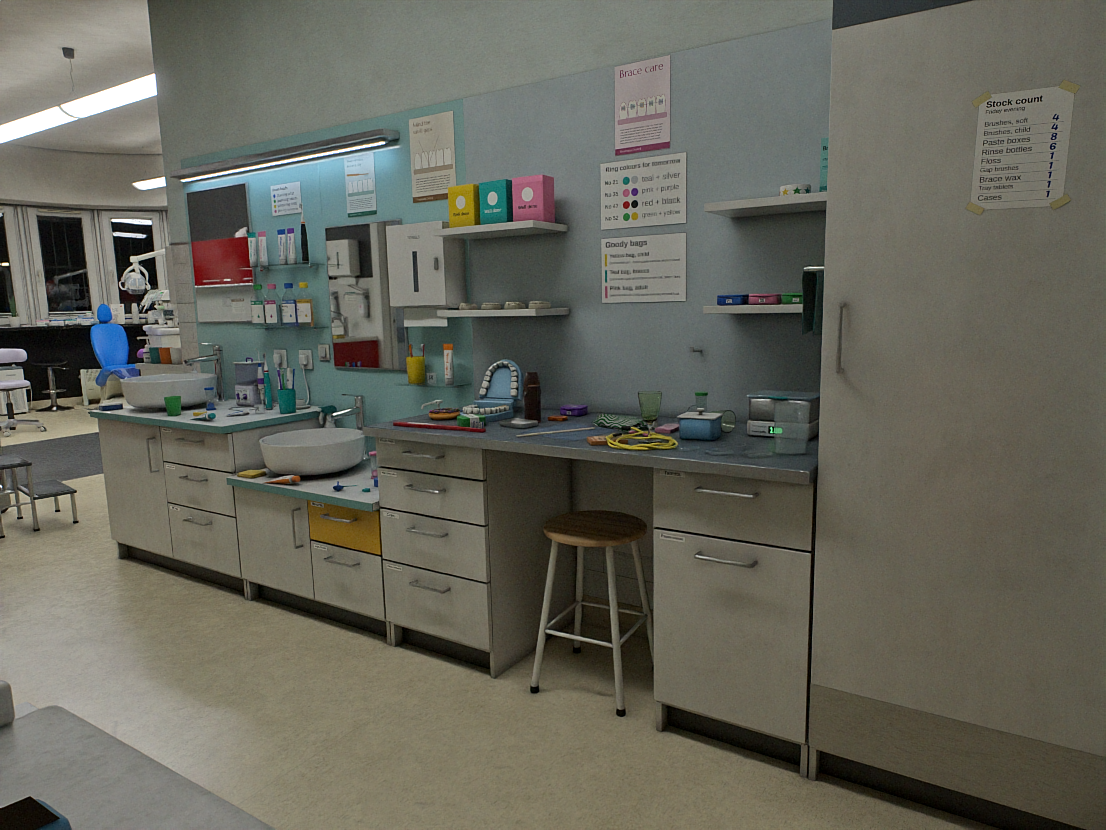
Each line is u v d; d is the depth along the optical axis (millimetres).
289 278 3320
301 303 3168
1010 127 1371
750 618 1787
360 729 2039
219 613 2842
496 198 2481
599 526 2166
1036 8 1326
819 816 1657
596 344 2513
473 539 2237
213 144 3488
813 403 1960
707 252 2258
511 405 2478
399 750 1939
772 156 2115
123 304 9574
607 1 2325
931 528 1540
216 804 343
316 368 3307
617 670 2074
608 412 2525
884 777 1726
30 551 3639
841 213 1549
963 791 1598
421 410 2996
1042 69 1333
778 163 2109
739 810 1682
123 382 3232
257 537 2837
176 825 330
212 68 3414
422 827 1651
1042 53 1330
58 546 3708
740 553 1778
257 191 3356
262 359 3507
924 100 1439
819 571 1680
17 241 9010
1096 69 1293
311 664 2418
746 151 2152
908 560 1574
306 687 2272
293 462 2716
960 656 1545
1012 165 1377
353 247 3056
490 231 2444
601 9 2340
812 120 2044
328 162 3085
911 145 1462
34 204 9025
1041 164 1353
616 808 1698
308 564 2690
